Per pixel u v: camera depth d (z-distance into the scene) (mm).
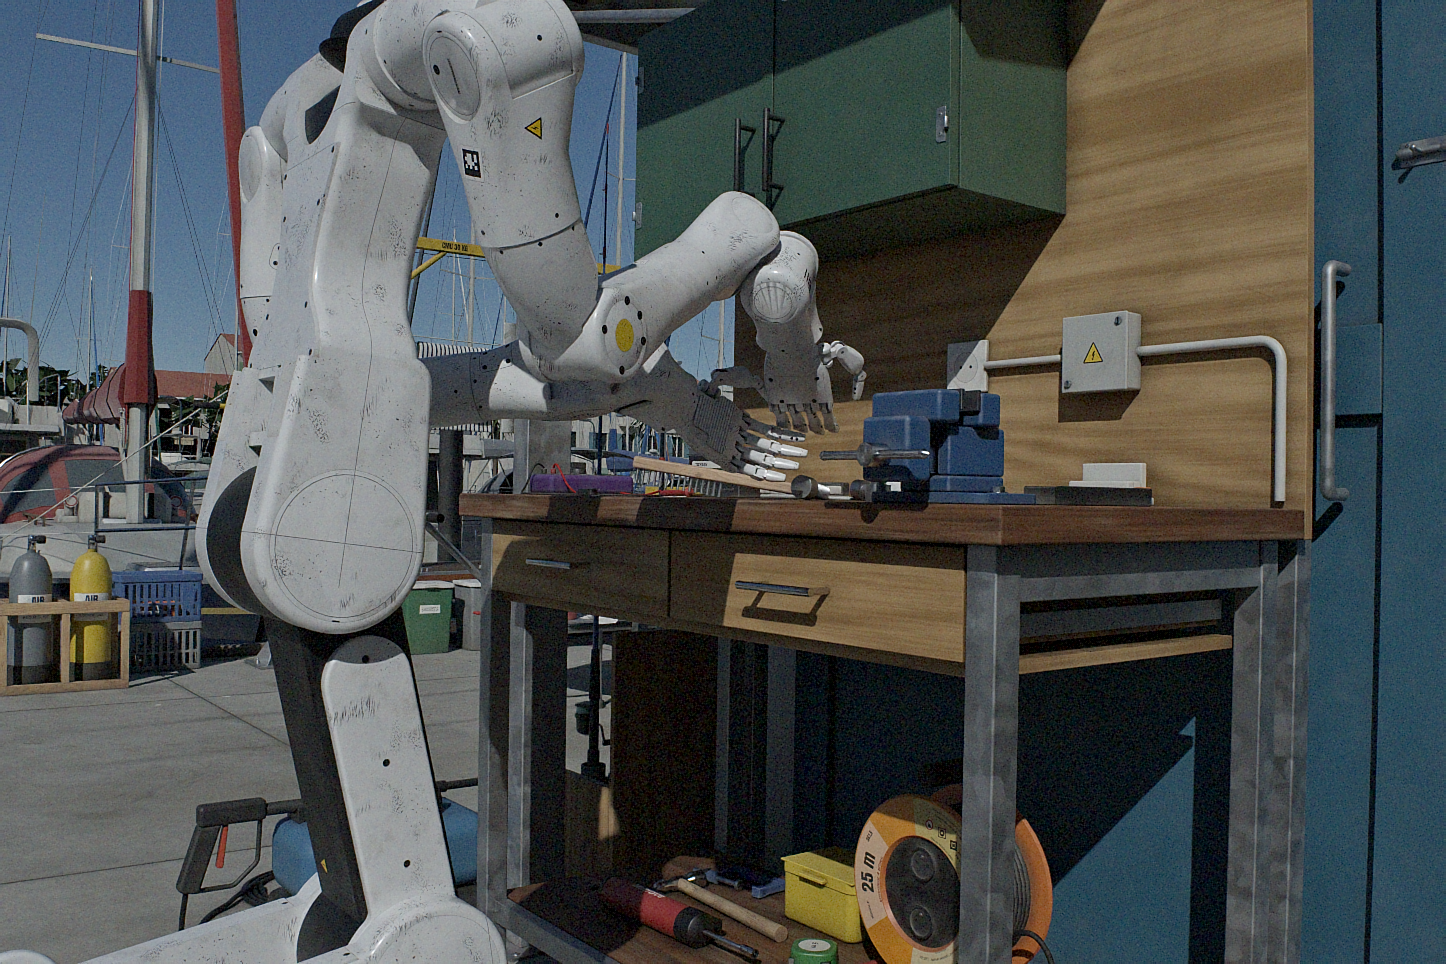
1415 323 1545
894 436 1261
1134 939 1874
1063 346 1812
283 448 1039
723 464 1496
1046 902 1635
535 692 2416
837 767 2414
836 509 1375
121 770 3819
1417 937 1523
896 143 1786
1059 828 1991
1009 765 1245
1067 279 1857
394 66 1054
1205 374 1672
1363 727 1605
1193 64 1691
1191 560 1454
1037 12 1818
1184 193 1701
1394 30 1567
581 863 2598
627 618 1799
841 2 1885
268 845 3064
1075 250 1846
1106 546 1350
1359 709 1610
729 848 2420
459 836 2448
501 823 2116
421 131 1124
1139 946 1866
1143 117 1755
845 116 1873
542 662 2425
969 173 1725
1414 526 1542
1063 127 1856
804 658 2471
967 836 1253
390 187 1127
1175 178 1712
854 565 1394
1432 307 1528
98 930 2432
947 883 1641
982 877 1236
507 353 1348
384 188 1125
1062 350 1814
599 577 1825
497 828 2111
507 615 2122
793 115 1971
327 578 1062
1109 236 1799
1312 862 1654
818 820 2428
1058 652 1383
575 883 2204
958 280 2032
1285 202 1583
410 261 1159
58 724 4516
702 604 1621
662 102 2268
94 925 2459
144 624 5830
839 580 1413
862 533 1342
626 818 2522
